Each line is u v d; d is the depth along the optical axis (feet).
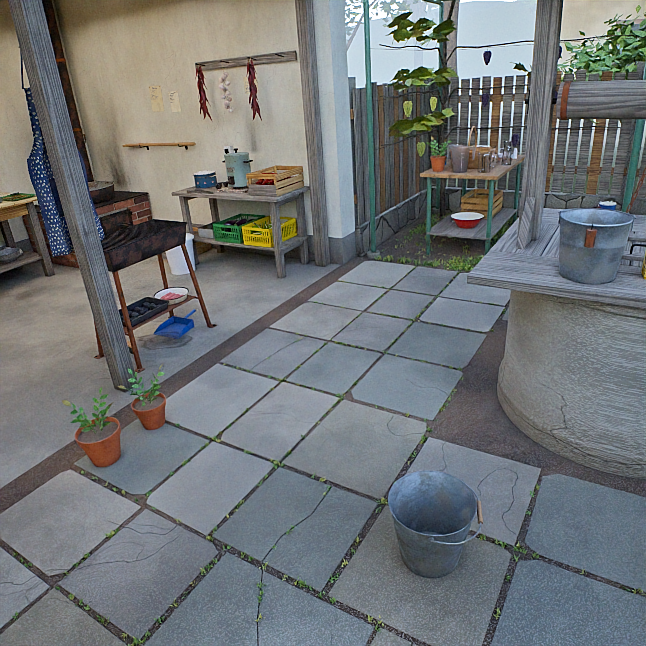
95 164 19.074
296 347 10.608
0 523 6.645
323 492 6.826
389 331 10.972
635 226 8.013
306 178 14.503
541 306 6.804
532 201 7.433
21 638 5.148
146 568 5.889
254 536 6.226
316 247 14.874
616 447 6.606
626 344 6.026
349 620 5.154
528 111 7.008
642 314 5.747
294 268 15.090
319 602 5.363
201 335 11.451
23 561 6.071
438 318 11.382
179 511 6.683
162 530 6.402
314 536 6.167
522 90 16.732
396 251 15.874
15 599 5.578
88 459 7.761
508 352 8.002
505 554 5.729
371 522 6.317
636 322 5.862
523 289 6.250
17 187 16.933
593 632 4.819
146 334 11.698
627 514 6.085
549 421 7.185
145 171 17.808
